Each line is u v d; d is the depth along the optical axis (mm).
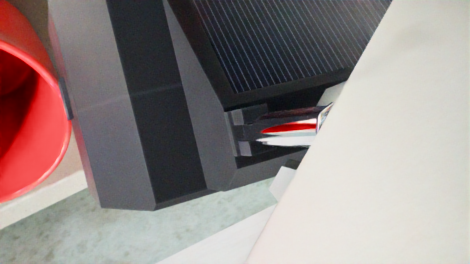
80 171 342
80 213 365
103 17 127
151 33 128
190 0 128
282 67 122
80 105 149
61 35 148
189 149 131
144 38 128
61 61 161
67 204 376
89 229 351
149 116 128
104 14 126
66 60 149
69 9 140
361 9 138
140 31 127
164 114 129
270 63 122
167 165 129
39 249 352
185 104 131
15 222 379
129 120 129
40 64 251
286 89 119
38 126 311
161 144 129
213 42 122
